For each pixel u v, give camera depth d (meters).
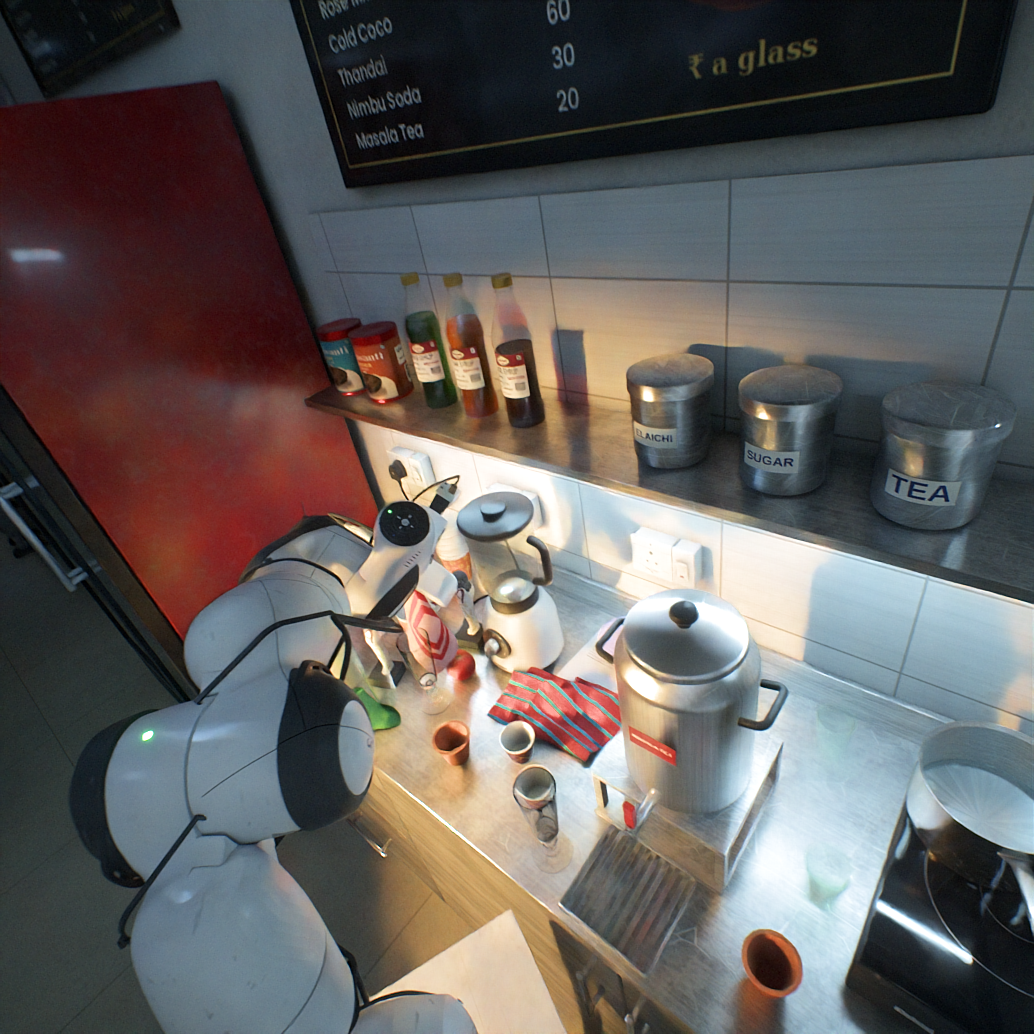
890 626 0.914
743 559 1.029
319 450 1.601
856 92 0.589
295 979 0.409
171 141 1.175
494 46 0.801
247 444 1.447
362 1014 0.538
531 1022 0.808
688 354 0.839
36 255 1.067
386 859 1.855
